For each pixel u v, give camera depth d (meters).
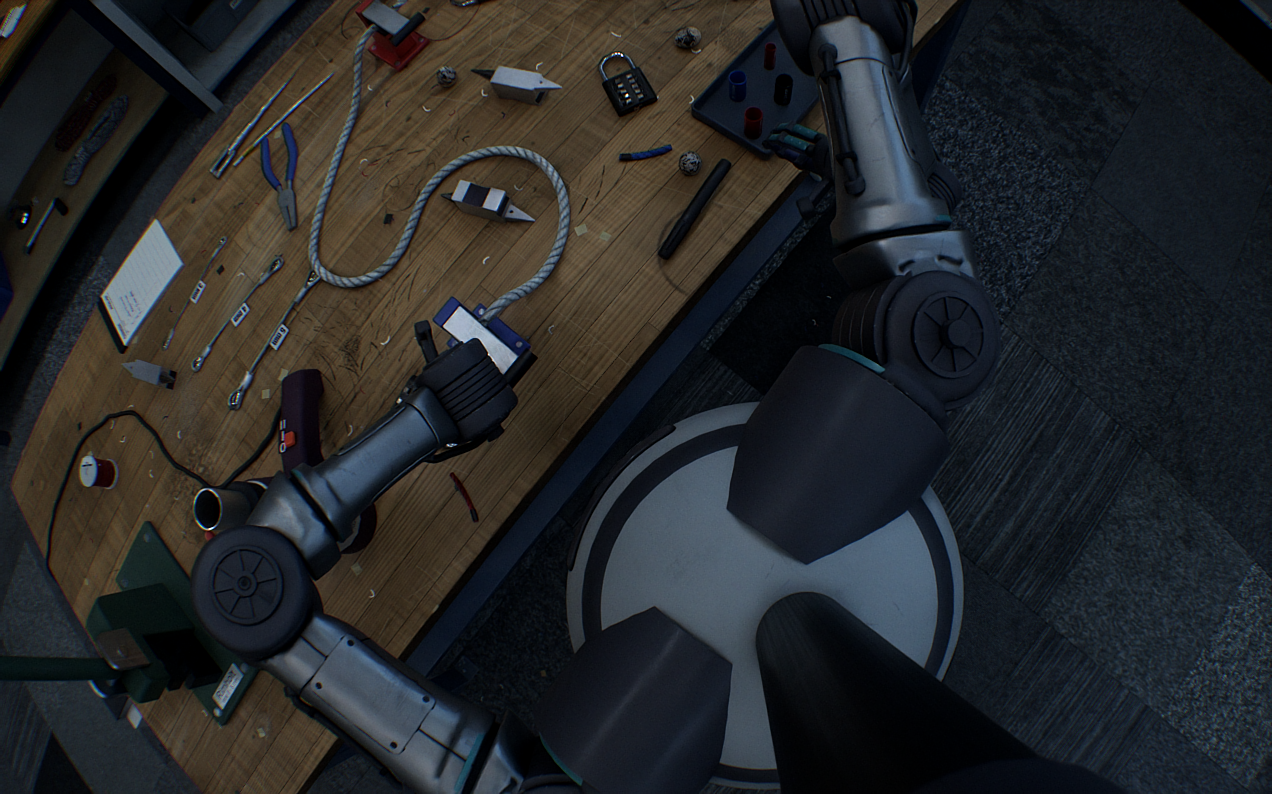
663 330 0.790
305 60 0.875
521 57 0.855
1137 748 1.486
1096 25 1.821
